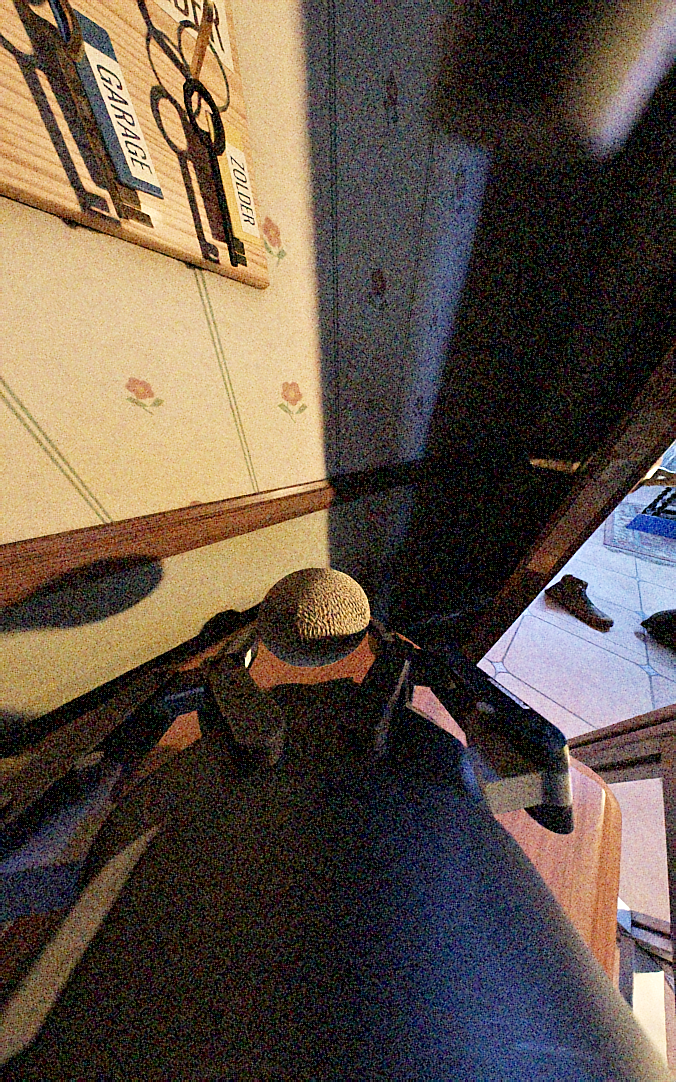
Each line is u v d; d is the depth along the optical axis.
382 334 0.287
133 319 0.152
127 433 0.175
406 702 0.087
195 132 0.118
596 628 1.129
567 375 0.806
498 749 0.063
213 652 0.276
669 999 0.409
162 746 0.198
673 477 0.213
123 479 0.186
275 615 0.126
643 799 0.624
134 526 0.201
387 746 0.058
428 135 0.218
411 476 0.479
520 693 0.858
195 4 0.112
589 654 1.004
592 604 1.184
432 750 0.057
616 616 1.199
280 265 0.190
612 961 0.129
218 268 0.161
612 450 0.204
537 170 0.334
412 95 0.196
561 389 0.830
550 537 0.266
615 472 0.206
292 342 0.223
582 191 0.436
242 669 0.085
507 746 0.064
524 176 0.322
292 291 0.204
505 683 0.890
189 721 0.214
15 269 0.119
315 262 0.205
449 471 0.639
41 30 0.086
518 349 0.571
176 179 0.131
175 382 0.180
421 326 0.323
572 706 0.822
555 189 0.380
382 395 0.335
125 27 0.104
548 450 0.918
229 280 0.174
